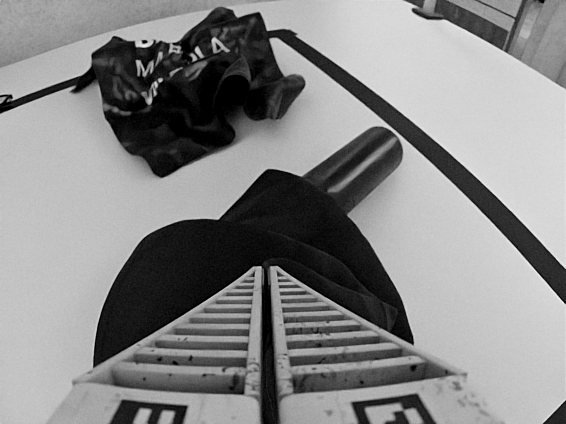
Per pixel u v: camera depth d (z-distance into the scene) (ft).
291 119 1.312
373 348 0.269
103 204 1.002
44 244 0.891
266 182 0.844
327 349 0.272
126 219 0.965
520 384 0.648
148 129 1.225
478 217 1.000
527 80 1.782
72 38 2.270
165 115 1.277
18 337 0.694
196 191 1.045
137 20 2.465
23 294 0.776
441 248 0.920
